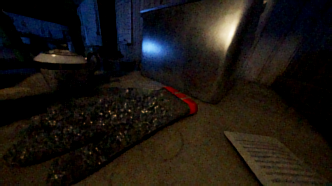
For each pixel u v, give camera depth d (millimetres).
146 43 351
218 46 200
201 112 199
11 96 154
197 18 216
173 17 255
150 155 101
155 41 318
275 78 640
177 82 293
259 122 197
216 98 235
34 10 156
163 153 105
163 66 318
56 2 165
